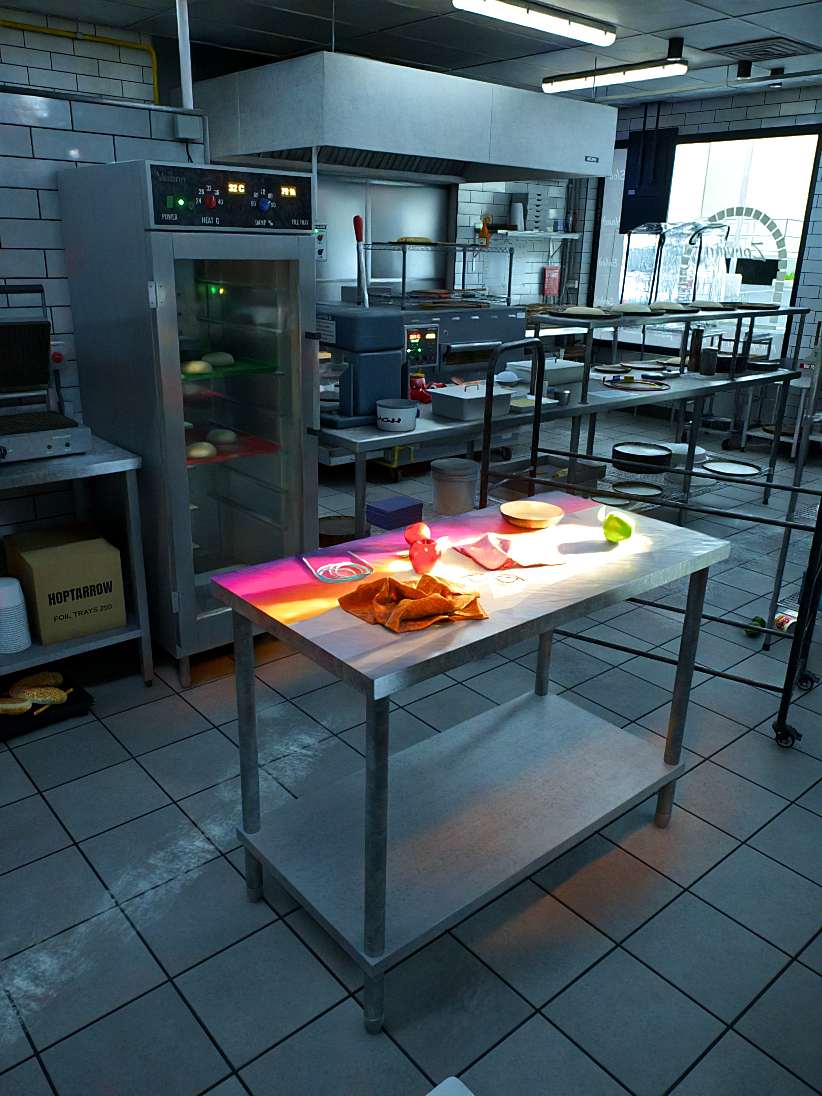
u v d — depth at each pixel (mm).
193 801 2572
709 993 1956
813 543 2692
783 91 7046
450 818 2185
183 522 2928
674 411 7751
